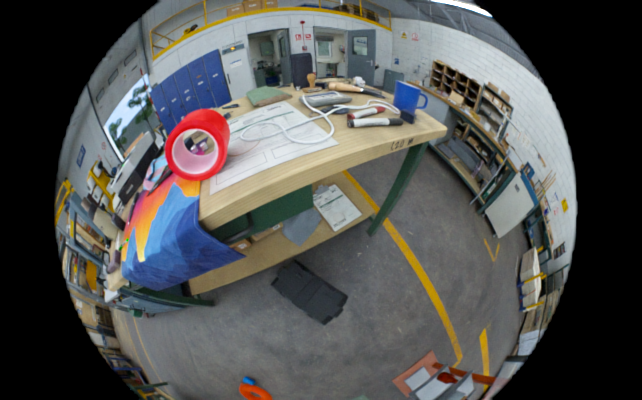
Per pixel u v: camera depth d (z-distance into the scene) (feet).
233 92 6.046
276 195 0.701
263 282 3.026
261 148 0.757
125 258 0.351
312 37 5.363
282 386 1.379
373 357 1.846
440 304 2.252
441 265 2.841
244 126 0.959
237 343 2.081
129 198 0.724
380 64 8.840
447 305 2.164
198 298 2.199
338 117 0.925
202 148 0.808
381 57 8.032
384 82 10.762
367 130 0.821
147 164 0.906
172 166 0.490
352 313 2.577
